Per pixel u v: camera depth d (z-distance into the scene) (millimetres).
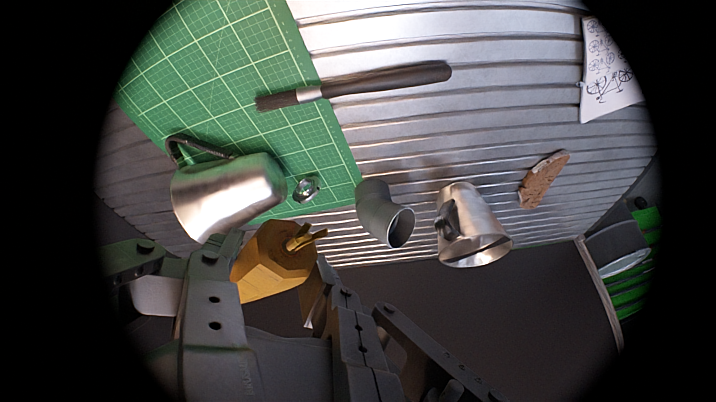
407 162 450
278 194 373
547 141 432
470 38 291
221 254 85
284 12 246
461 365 78
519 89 345
